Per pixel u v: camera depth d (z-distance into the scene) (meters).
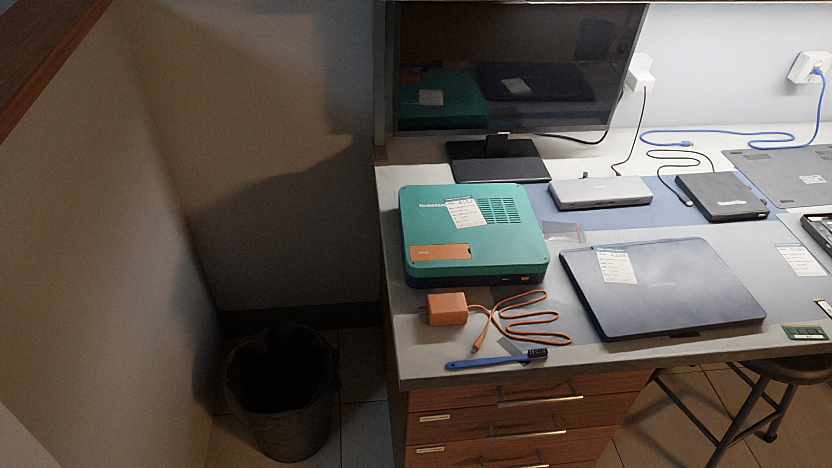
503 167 1.234
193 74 1.171
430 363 0.852
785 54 1.323
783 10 1.242
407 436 1.019
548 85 1.127
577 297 0.968
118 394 0.974
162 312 1.221
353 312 1.797
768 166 1.302
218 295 1.659
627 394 1.014
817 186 1.249
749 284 1.010
